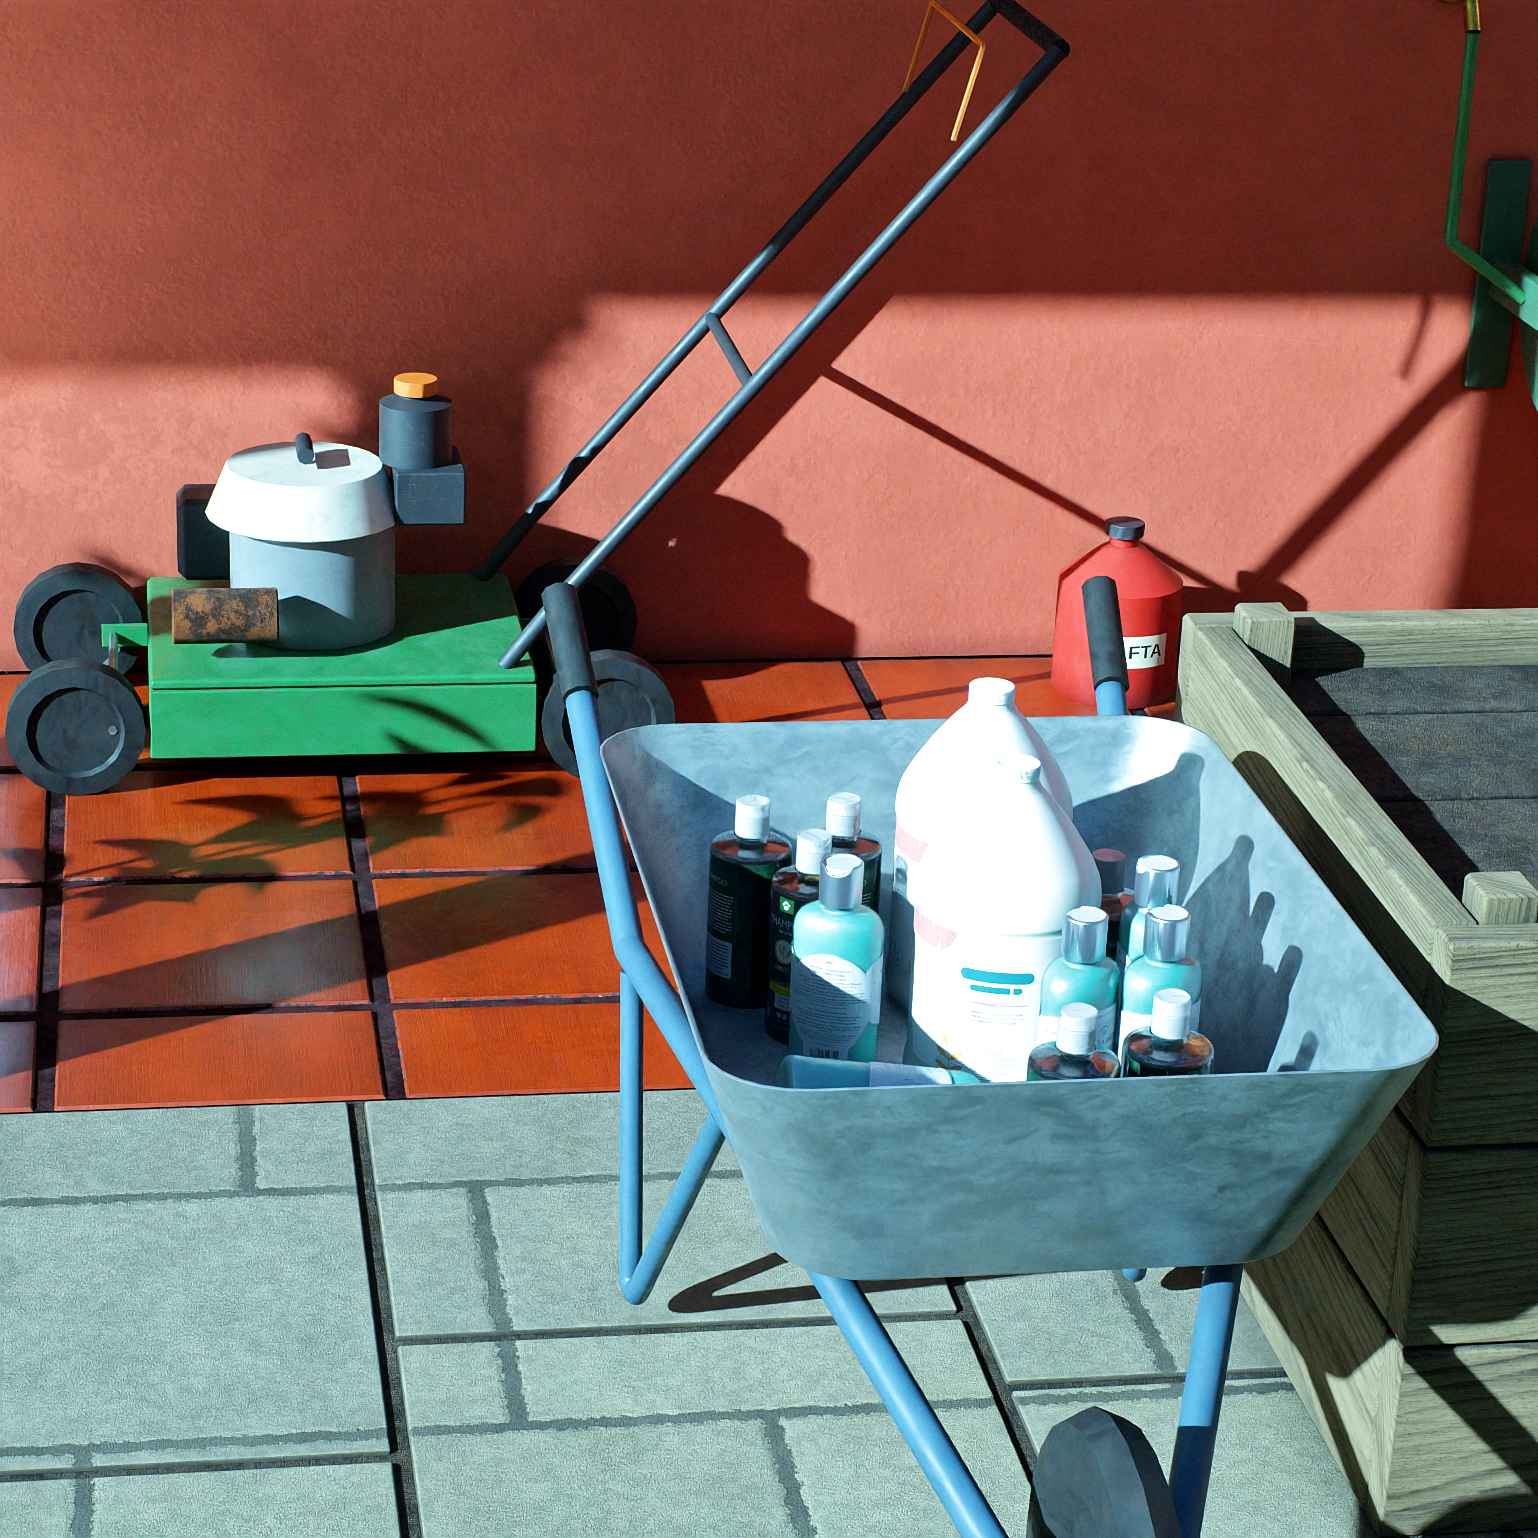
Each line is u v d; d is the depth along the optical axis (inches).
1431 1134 116.43
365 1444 124.86
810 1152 104.14
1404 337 199.26
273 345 189.14
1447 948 114.21
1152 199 193.99
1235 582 203.03
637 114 187.77
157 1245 137.01
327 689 177.90
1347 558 203.60
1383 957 120.19
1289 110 193.40
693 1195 125.05
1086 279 195.04
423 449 180.46
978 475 198.18
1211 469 200.28
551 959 162.34
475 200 188.05
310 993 158.02
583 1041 154.76
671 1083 151.42
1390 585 204.65
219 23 182.61
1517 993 115.00
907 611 200.46
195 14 182.25
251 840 173.46
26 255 185.33
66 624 189.71
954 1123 104.09
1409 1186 118.16
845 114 189.56
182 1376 128.44
